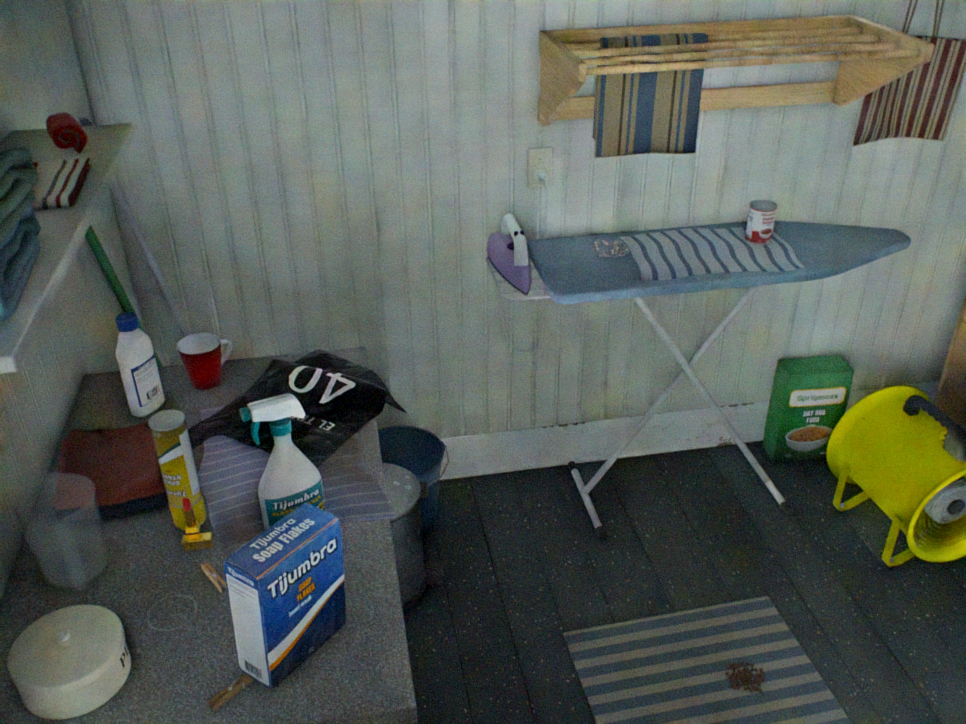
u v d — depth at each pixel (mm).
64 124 1527
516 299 2375
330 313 2718
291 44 2305
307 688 1263
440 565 2681
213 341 1934
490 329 2847
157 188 2433
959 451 2511
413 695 1251
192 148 2395
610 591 2644
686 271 2457
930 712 2277
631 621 2535
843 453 2828
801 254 2545
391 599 1404
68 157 1543
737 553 2773
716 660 2415
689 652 2439
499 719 2276
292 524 1254
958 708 2286
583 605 2599
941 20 2585
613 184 2665
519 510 2957
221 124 2376
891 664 2407
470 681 2376
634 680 2363
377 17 2309
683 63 2137
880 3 2527
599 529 2833
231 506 1596
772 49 2251
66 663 1219
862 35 2371
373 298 2717
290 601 1223
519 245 2380
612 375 3024
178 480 1487
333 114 2415
